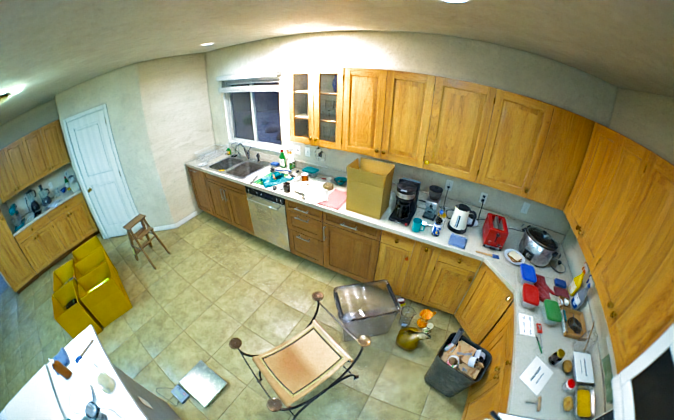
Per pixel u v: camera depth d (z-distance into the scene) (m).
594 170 1.097
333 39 2.076
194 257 2.897
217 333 2.048
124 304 1.988
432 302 2.278
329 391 1.687
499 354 1.336
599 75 1.019
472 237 1.967
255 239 3.284
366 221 2.136
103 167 2.496
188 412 1.344
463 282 1.994
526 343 1.094
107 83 1.989
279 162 3.151
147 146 2.643
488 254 1.767
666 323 0.293
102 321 1.744
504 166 1.644
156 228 3.266
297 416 1.487
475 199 2.195
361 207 2.187
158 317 2.066
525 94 1.541
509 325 1.386
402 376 1.798
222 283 2.589
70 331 1.351
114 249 2.823
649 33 0.207
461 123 1.668
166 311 2.150
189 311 2.207
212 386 1.556
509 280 1.534
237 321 2.197
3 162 1.230
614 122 1.128
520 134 1.474
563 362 0.910
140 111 2.379
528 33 0.887
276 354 1.555
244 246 3.150
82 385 0.639
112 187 2.690
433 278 2.128
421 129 1.843
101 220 2.832
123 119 2.326
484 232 1.916
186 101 2.934
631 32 0.281
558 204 1.518
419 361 1.911
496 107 1.479
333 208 2.282
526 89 1.518
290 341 1.660
